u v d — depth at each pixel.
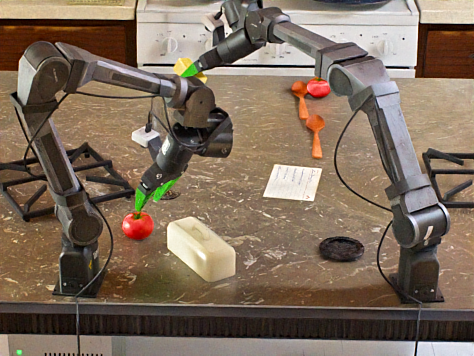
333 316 1.979
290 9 3.136
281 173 2.457
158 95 1.944
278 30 2.192
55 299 2.008
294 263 2.128
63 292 2.017
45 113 1.870
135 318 1.981
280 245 2.186
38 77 1.829
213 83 2.906
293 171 2.467
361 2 3.081
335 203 2.341
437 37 3.210
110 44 3.211
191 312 1.983
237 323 1.985
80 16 3.148
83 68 1.855
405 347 2.918
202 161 2.505
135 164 2.487
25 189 2.376
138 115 2.721
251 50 2.309
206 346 2.909
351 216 2.293
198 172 2.457
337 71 2.035
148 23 3.141
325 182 2.424
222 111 2.038
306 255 2.155
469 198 2.369
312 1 3.227
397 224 1.998
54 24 3.200
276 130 2.656
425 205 1.996
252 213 2.298
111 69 1.897
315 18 3.135
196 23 3.142
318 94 2.806
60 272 2.000
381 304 2.009
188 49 3.157
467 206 2.308
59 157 1.919
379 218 2.287
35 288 2.039
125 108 2.757
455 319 1.976
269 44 3.140
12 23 3.202
